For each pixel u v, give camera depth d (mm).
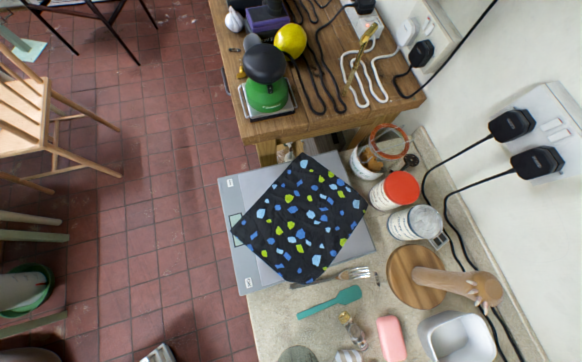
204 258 1216
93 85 1524
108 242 1206
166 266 1188
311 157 550
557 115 316
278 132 497
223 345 1093
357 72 560
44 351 979
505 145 426
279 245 476
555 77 336
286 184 522
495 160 451
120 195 1294
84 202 1265
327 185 529
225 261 1219
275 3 487
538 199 396
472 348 467
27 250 1165
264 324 468
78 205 1258
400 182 479
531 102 341
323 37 592
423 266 512
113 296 1126
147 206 1285
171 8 1818
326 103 521
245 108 500
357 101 522
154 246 1217
